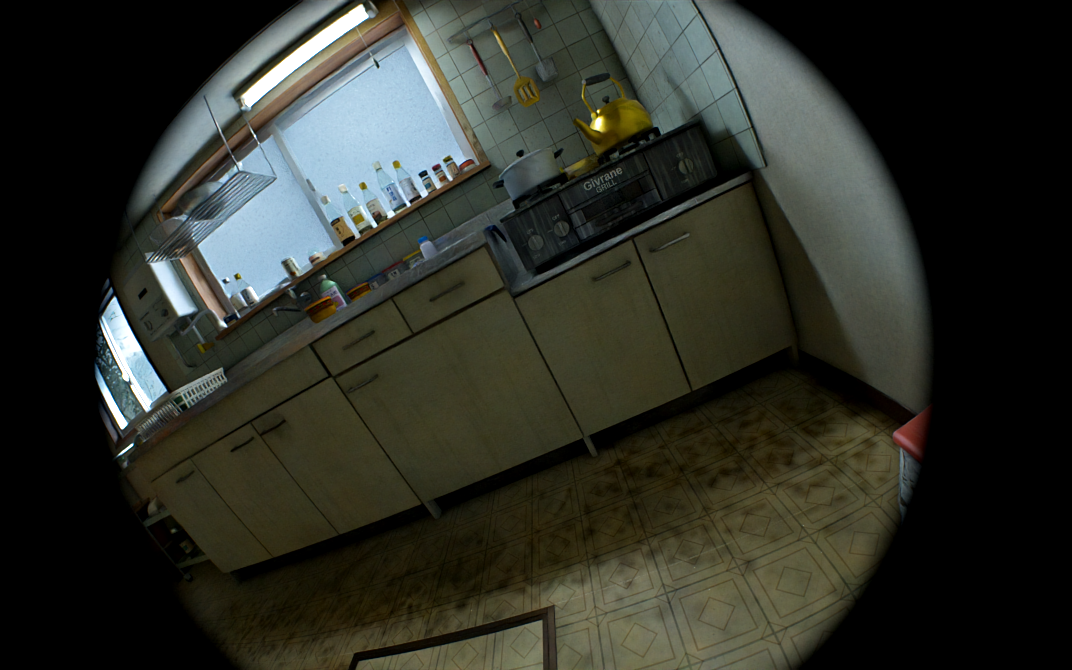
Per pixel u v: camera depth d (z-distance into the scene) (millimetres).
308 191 1543
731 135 875
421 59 1386
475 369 1102
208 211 1290
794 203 782
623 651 621
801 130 641
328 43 1163
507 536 1065
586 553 875
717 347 1047
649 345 1054
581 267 992
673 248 964
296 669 907
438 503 1346
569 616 741
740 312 1010
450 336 1072
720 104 847
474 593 922
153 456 1298
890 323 635
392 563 1199
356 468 1242
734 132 856
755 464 851
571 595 787
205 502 1351
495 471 1219
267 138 1474
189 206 1233
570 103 1308
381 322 1067
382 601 1045
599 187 958
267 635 1105
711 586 650
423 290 1030
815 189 692
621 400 1115
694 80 893
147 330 1516
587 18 1201
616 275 994
